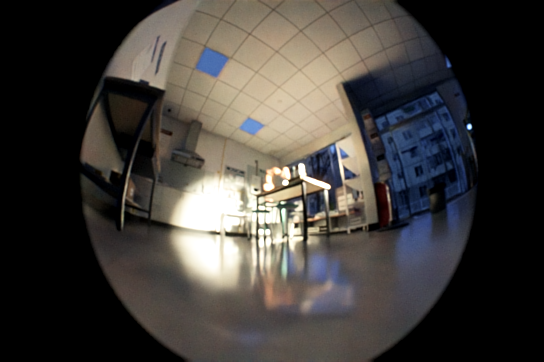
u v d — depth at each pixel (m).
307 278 0.274
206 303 0.130
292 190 2.349
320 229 3.343
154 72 1.305
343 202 3.164
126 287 0.056
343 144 2.612
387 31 1.215
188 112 3.298
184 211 2.664
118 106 0.510
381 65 2.015
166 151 3.110
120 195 0.388
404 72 1.918
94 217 0.198
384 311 0.076
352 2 0.947
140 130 0.526
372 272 0.219
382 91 2.654
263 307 0.146
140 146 0.944
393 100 2.810
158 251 0.334
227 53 2.046
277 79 2.718
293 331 0.088
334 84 2.755
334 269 0.316
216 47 1.876
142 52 0.613
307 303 0.153
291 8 1.304
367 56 1.934
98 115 0.329
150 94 0.581
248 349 0.056
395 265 0.203
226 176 4.223
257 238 2.373
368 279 0.190
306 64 2.360
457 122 1.150
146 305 0.057
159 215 2.235
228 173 4.295
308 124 4.073
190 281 0.193
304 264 0.422
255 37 1.816
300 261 0.478
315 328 0.089
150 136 0.954
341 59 2.152
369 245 0.575
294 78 2.693
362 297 0.132
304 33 1.747
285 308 0.143
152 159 1.047
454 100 1.081
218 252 0.624
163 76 1.846
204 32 1.515
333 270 0.308
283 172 3.062
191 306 0.109
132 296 0.051
